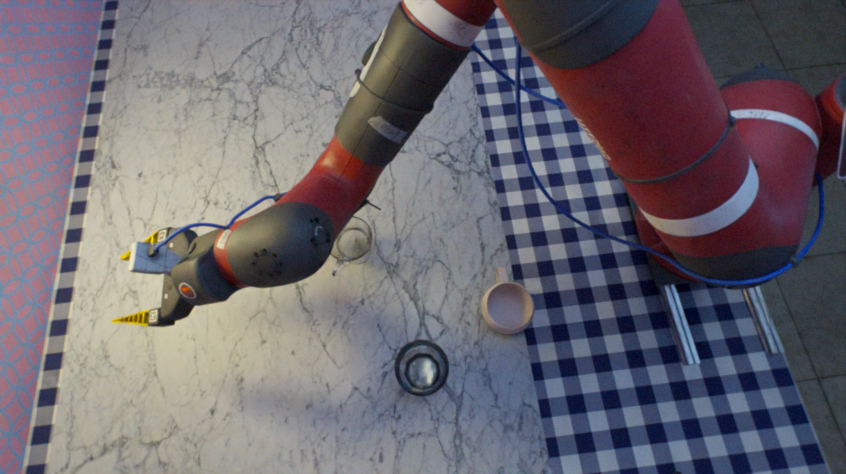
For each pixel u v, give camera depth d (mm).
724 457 776
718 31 2100
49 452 794
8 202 819
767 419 796
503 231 927
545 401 811
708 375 823
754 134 532
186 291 562
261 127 1023
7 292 795
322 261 554
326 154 633
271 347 851
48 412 817
